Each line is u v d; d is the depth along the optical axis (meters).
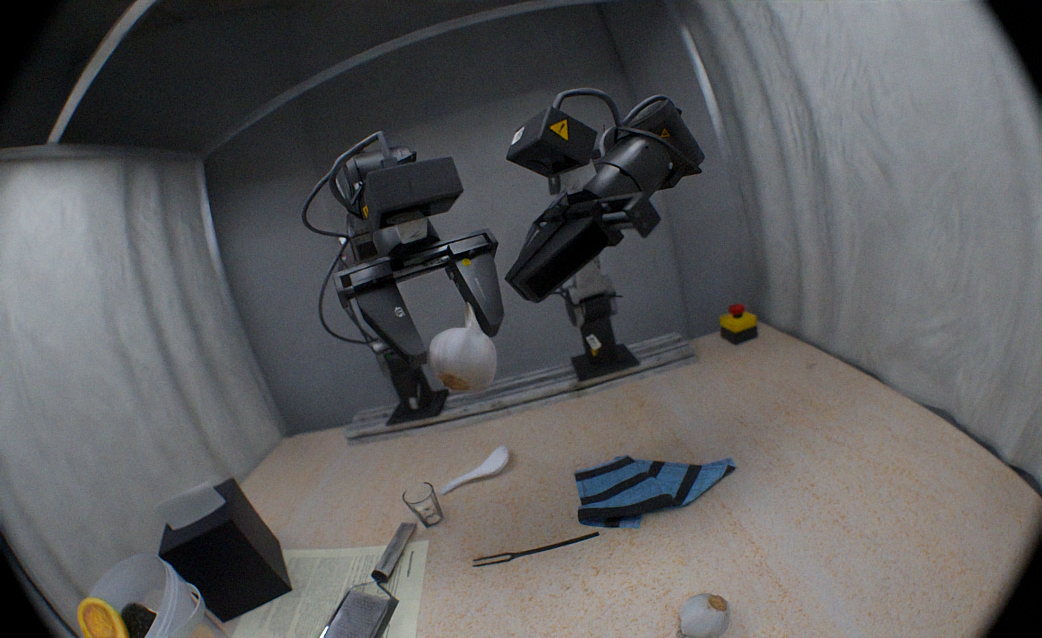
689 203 1.057
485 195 1.247
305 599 0.319
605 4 0.970
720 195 0.852
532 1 0.595
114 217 0.399
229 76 0.871
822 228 0.488
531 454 0.578
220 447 0.643
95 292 0.346
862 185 0.352
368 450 0.721
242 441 0.717
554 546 0.370
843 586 0.162
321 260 1.246
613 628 0.242
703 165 0.883
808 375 0.503
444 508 0.490
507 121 1.176
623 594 0.279
